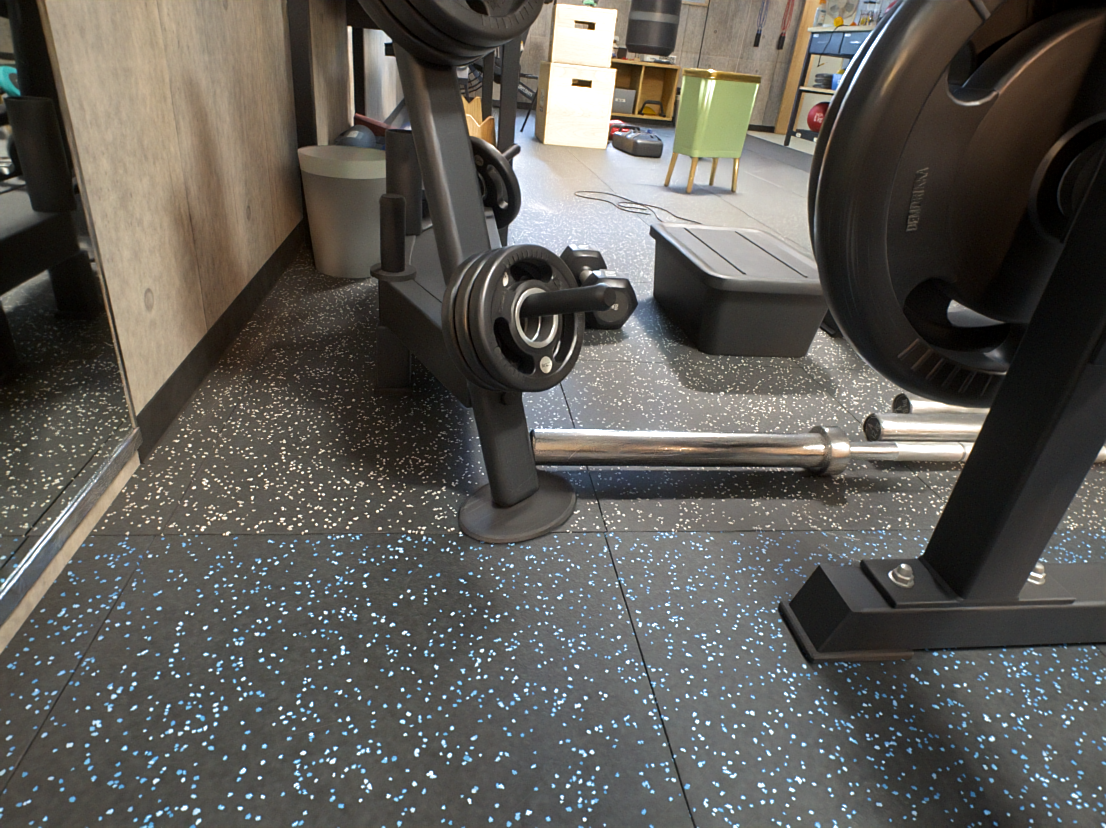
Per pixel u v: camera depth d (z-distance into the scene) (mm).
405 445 929
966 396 646
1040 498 592
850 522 869
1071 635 693
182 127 937
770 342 1328
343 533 756
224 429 920
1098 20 498
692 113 2874
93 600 636
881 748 576
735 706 600
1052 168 545
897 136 517
